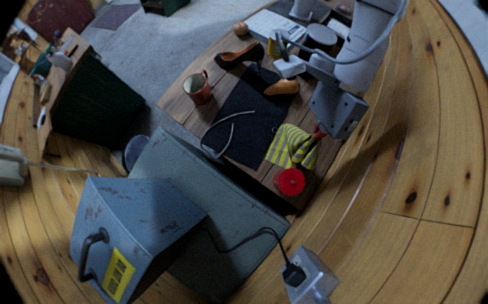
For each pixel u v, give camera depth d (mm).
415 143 182
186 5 1615
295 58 195
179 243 307
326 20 623
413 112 213
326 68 221
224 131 526
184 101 549
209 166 531
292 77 210
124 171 1045
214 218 497
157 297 372
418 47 229
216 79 562
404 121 236
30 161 232
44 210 216
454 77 99
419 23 221
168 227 267
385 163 247
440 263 52
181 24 1533
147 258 168
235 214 500
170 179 516
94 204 178
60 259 169
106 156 971
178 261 470
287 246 415
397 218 152
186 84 477
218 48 587
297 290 175
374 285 113
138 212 235
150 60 1443
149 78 1402
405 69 288
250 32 602
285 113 529
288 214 600
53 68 477
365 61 174
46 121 344
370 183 262
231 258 475
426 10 164
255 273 452
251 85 552
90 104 728
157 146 534
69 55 451
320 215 375
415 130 193
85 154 728
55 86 436
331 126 261
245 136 523
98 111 828
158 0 1390
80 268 115
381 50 155
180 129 1310
